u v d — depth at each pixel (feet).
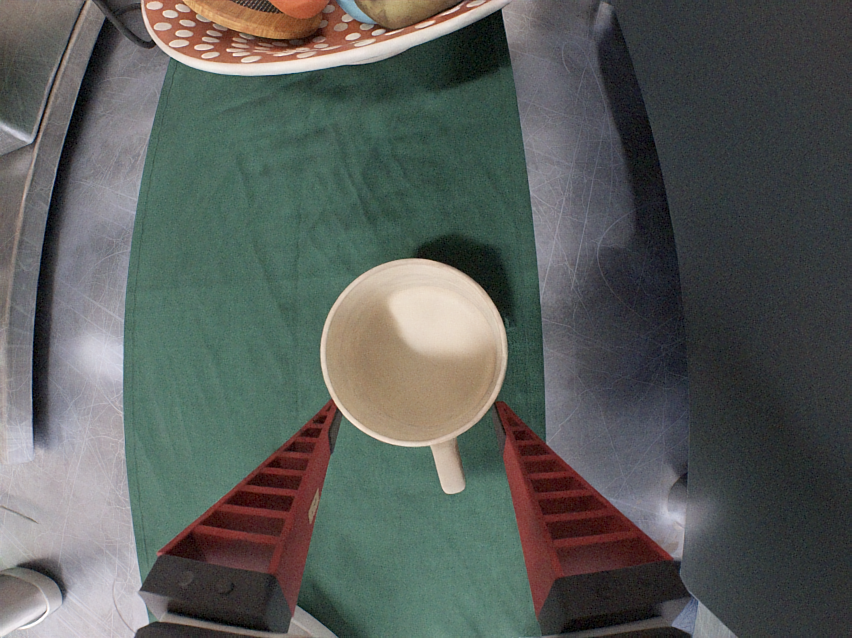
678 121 0.441
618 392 0.722
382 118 0.818
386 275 0.533
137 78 0.914
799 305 0.274
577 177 0.773
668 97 0.452
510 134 0.791
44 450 0.811
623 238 0.752
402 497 0.730
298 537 0.337
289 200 0.812
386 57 0.823
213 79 0.877
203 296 0.807
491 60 0.816
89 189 0.882
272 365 0.775
